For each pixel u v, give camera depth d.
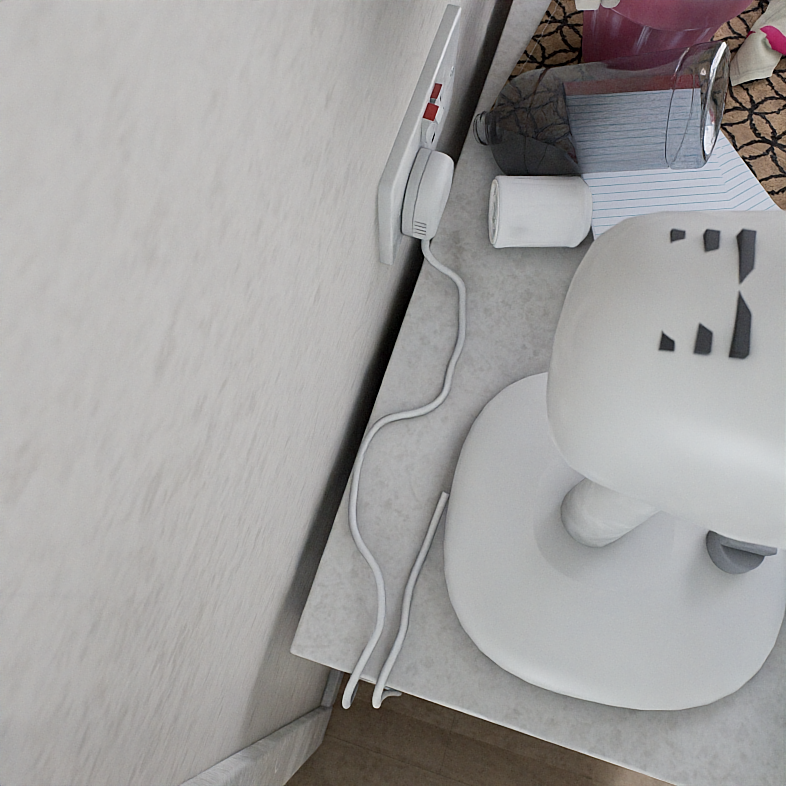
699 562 0.461
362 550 0.491
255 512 0.353
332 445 0.517
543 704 0.466
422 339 0.556
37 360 0.144
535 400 0.505
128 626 0.233
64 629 0.190
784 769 0.453
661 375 0.206
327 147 0.294
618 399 0.213
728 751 0.456
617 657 0.445
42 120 0.125
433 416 0.534
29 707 0.183
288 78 0.231
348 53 0.285
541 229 0.544
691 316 0.204
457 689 0.469
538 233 0.547
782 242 0.210
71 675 0.202
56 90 0.127
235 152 0.208
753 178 0.588
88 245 0.150
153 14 0.148
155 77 0.156
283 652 0.574
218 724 0.412
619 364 0.211
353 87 0.306
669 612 0.450
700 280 0.207
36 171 0.128
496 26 0.761
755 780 0.451
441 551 0.500
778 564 0.470
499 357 0.551
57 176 0.134
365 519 0.508
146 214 0.169
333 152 0.305
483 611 0.459
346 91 0.298
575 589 0.453
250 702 0.494
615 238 0.231
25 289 0.134
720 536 0.454
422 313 0.564
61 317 0.148
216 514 0.292
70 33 0.126
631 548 0.461
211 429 0.256
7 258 0.127
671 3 0.516
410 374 0.546
